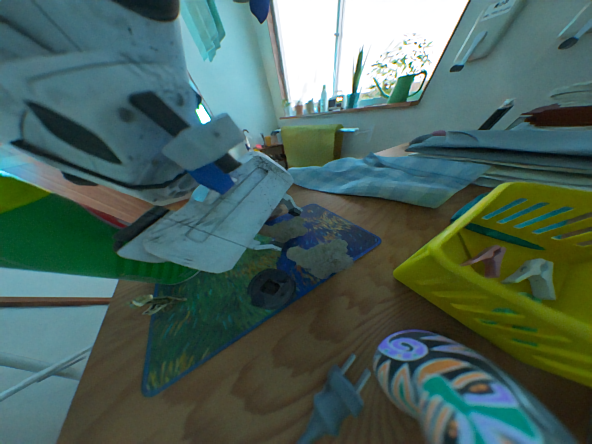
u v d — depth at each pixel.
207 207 0.117
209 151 0.062
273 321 0.128
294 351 0.110
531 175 0.217
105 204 1.159
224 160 0.079
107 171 0.078
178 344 0.121
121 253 0.091
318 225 0.226
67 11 0.063
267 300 0.126
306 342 0.114
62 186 0.959
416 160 0.311
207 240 0.113
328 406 0.081
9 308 0.499
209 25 0.745
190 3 0.752
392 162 0.340
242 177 0.142
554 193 0.121
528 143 0.247
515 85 0.526
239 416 0.089
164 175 0.097
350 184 0.292
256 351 0.113
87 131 0.052
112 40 0.074
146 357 0.116
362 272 0.156
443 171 0.288
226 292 0.153
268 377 0.101
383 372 0.075
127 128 0.058
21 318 0.504
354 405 0.079
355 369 0.099
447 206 0.231
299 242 0.201
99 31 0.071
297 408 0.089
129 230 0.094
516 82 0.521
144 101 0.052
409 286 0.131
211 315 0.136
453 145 0.255
